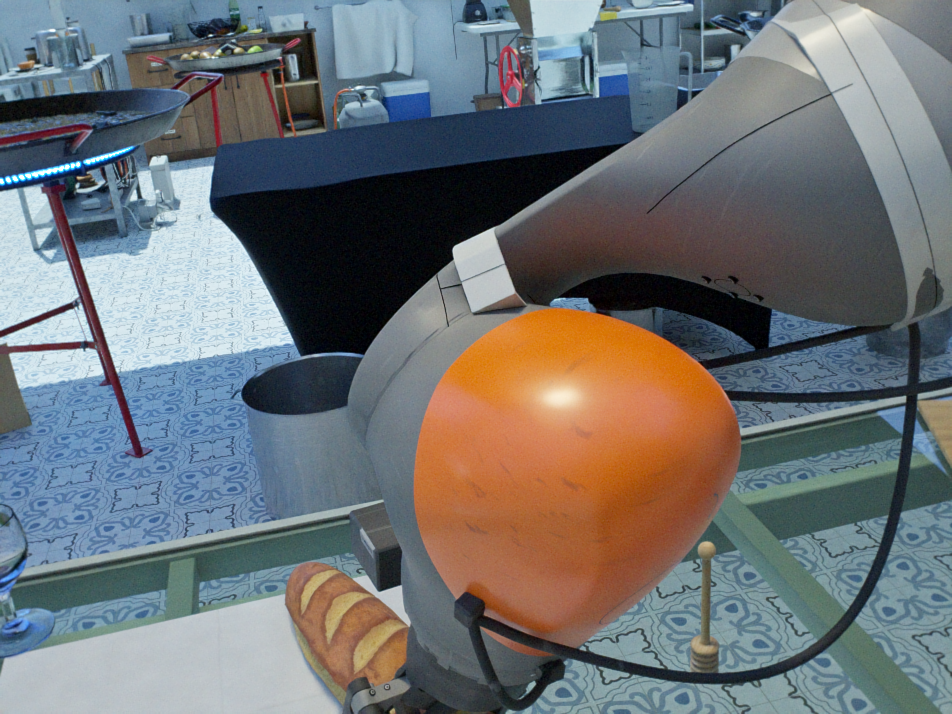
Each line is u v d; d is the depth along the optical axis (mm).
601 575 337
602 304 3005
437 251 2603
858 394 414
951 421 963
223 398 3086
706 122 369
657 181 382
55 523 2450
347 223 2511
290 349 3429
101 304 4104
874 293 364
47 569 873
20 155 2180
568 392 339
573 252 418
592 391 338
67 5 7042
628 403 335
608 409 333
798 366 2937
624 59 7784
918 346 415
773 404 2720
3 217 5907
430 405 369
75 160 2299
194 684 716
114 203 5075
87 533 2393
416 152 2739
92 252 4922
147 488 2582
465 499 349
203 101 6975
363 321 2654
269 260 2533
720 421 351
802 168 343
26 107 3100
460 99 7990
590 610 359
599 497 323
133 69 6783
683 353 370
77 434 2930
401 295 2641
